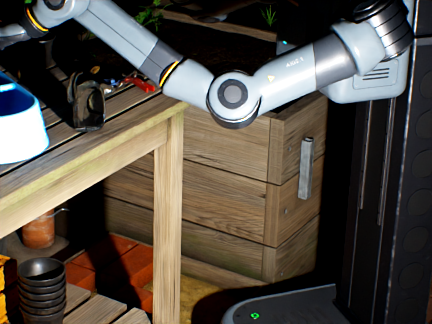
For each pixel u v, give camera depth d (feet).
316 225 10.670
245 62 11.177
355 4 6.742
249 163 9.841
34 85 7.774
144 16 11.855
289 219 10.099
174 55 6.602
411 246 7.903
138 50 6.640
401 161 7.596
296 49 6.576
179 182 7.907
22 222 6.518
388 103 7.631
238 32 12.020
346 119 10.677
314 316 8.578
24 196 6.335
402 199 7.709
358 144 8.132
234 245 10.230
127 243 10.651
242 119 6.499
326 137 10.368
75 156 6.717
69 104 7.471
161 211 7.941
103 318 8.432
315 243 10.755
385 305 8.050
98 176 7.082
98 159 7.037
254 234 10.078
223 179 10.056
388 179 7.789
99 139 6.958
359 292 8.399
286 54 6.569
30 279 7.794
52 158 6.681
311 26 7.185
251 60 11.215
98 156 6.880
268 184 9.814
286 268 10.303
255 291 9.971
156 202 7.938
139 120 7.254
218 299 10.148
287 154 9.727
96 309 8.543
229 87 6.490
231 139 9.856
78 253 10.493
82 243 11.234
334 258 11.140
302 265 10.610
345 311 8.618
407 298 8.082
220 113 6.490
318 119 10.116
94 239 11.128
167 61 6.599
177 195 7.926
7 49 8.450
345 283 8.600
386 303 8.038
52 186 6.689
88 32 11.663
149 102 7.544
